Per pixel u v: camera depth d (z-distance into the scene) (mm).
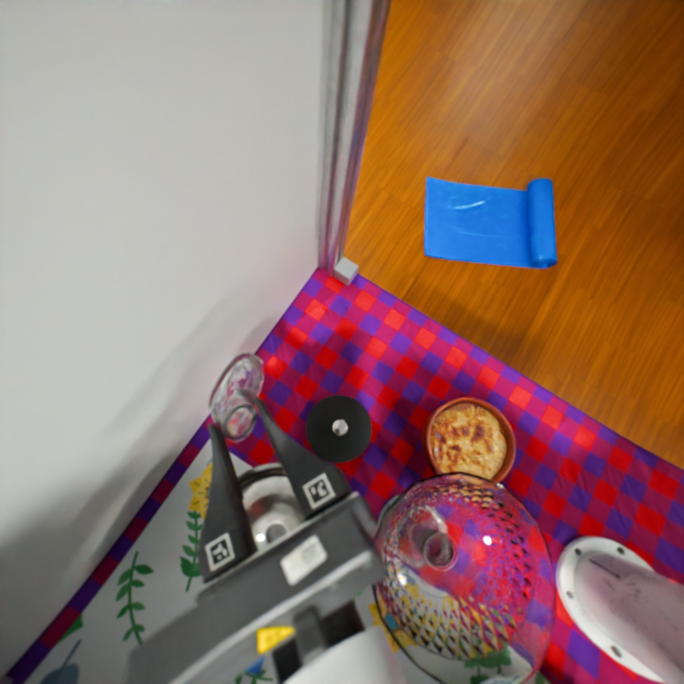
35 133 144
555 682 505
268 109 253
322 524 255
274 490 406
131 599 488
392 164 1514
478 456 520
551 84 1649
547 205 1424
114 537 487
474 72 1644
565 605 519
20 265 163
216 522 281
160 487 521
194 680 172
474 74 1642
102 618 483
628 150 1595
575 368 1370
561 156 1577
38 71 139
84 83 149
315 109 310
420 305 1385
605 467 569
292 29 232
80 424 269
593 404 1343
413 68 1629
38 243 164
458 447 519
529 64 1665
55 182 156
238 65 207
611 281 1461
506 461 518
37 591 387
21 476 248
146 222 212
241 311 423
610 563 497
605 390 1358
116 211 189
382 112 1568
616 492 562
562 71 1663
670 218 1534
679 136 1610
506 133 1586
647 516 558
